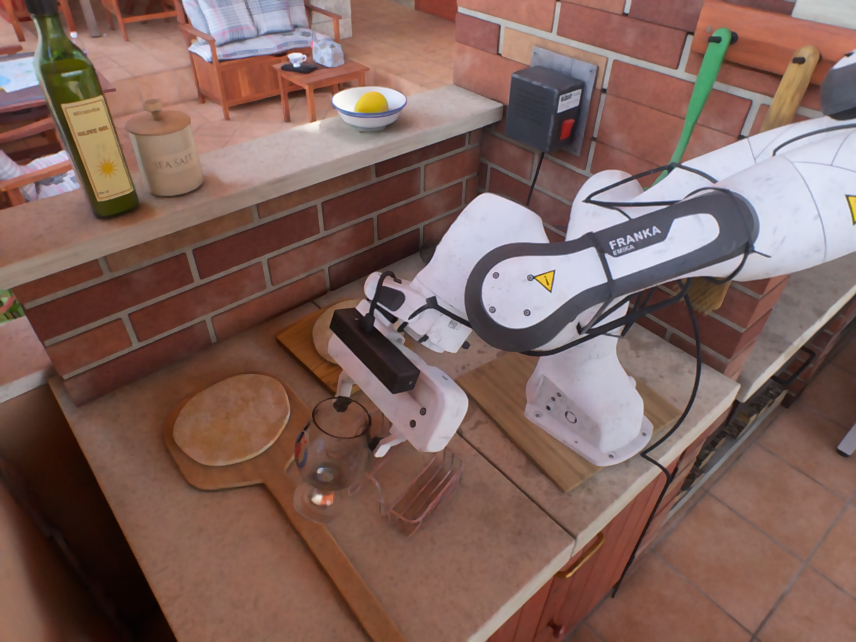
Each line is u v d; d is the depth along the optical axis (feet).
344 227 3.964
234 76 15.709
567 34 3.496
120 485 2.947
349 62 15.523
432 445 2.074
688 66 3.039
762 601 5.453
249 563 2.652
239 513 2.841
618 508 3.026
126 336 3.297
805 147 1.750
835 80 1.879
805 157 1.709
